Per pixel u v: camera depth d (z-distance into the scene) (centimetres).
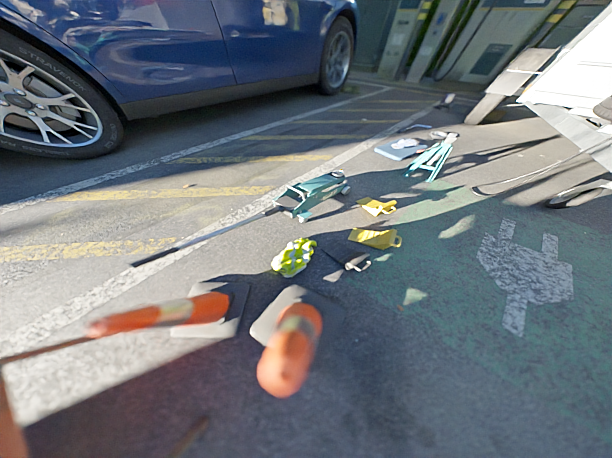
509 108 191.4
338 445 34.6
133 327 25.6
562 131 78.0
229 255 62.2
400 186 91.9
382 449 34.5
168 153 108.5
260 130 135.0
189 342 45.1
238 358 43.2
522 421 37.4
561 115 81.7
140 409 37.2
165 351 43.8
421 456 34.0
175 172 95.1
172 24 87.7
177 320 32.6
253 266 59.6
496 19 186.8
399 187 91.3
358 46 295.9
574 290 56.8
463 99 211.2
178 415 36.7
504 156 117.1
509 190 92.0
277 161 105.5
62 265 58.1
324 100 193.8
